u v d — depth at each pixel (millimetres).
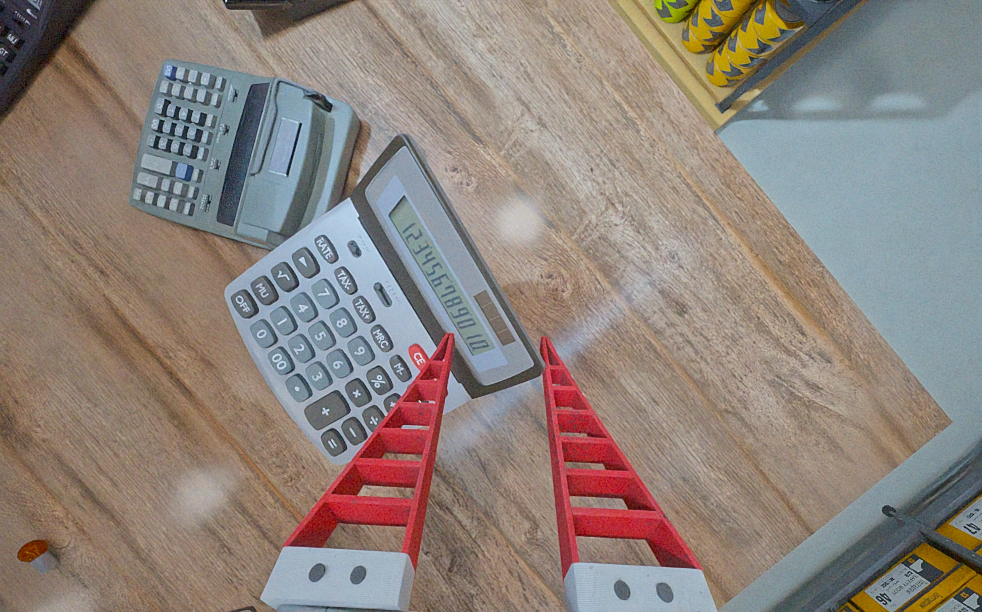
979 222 1148
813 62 1135
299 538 106
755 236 420
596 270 423
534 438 430
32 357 431
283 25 415
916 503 1181
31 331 430
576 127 417
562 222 421
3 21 398
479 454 431
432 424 139
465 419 430
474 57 415
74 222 425
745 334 424
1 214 425
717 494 431
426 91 417
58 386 432
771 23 829
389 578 96
